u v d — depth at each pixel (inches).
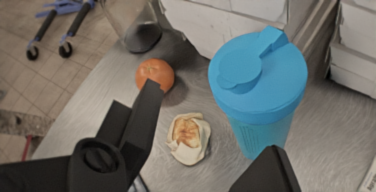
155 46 21.32
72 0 80.85
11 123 39.32
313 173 14.86
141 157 2.68
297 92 9.53
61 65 75.01
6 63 83.29
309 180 14.72
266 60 9.67
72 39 79.64
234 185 4.81
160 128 17.85
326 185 14.39
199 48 19.34
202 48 19.10
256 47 9.44
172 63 20.18
